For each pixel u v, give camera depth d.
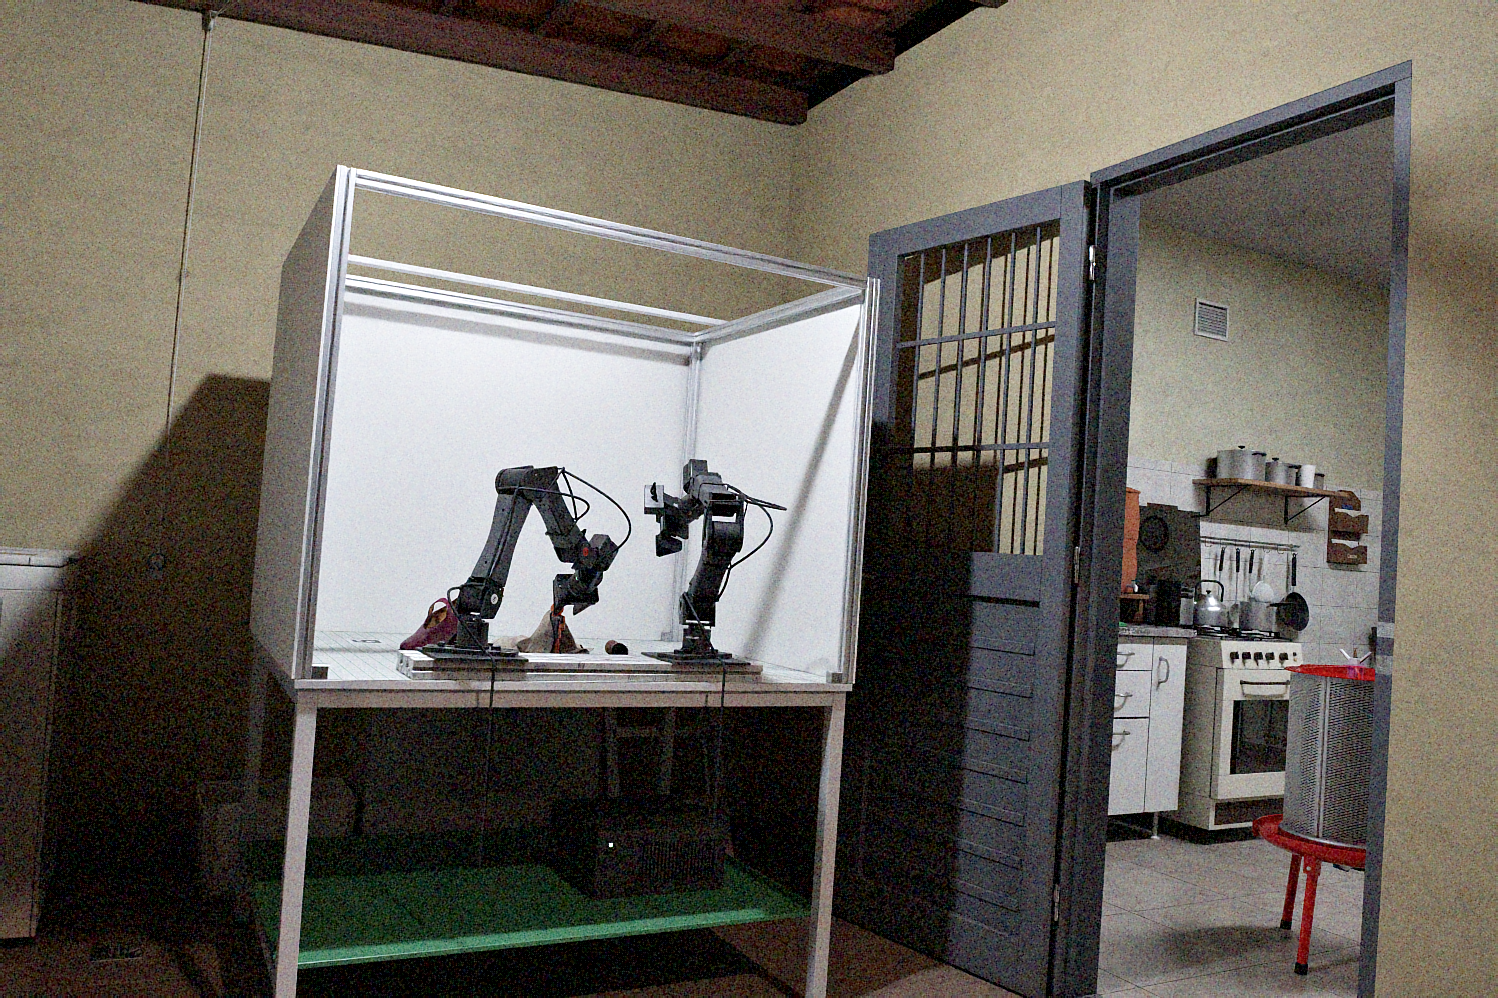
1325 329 5.935
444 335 3.199
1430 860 1.994
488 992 2.602
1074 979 2.816
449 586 3.199
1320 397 5.907
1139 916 3.533
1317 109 2.336
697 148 4.188
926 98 3.603
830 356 2.878
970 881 2.978
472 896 2.588
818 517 2.864
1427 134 2.111
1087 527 2.849
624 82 3.943
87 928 2.787
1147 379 5.290
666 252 4.124
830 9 3.689
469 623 2.293
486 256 3.807
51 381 3.197
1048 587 2.841
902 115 3.717
